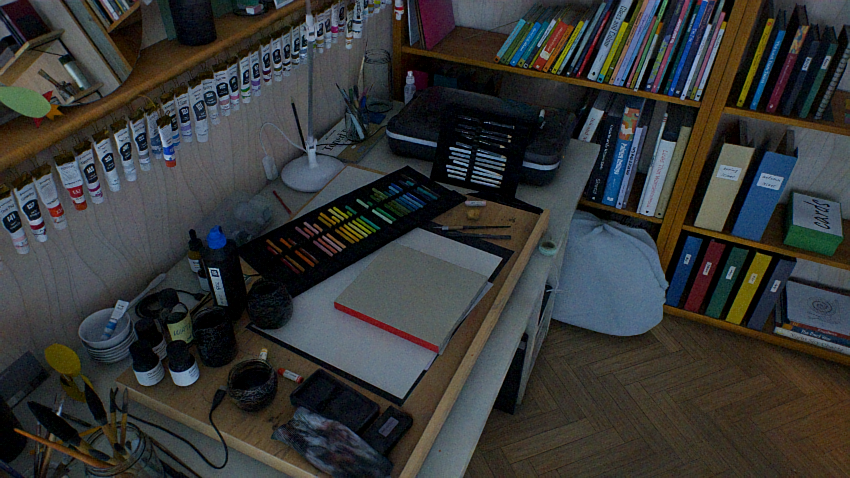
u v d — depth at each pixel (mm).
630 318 2069
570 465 1800
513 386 1851
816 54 1711
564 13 1868
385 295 1199
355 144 1747
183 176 1333
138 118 1016
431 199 1476
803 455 1837
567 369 2077
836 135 1952
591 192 2102
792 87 1691
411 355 1108
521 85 2290
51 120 923
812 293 2192
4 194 834
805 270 2251
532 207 1497
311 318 1175
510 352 1173
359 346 1122
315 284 1244
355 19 1604
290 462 943
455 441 1021
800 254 1923
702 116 1801
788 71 1661
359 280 1231
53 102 915
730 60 1685
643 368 2086
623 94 2047
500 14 2169
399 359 1100
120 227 1207
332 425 963
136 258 1269
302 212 1443
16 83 870
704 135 1830
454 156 1614
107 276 1209
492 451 1831
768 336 2139
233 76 1214
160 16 1160
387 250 1305
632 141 1942
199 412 1010
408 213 1421
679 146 1886
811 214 1952
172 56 1117
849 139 1943
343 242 1352
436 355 1110
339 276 1268
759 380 2054
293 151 1714
